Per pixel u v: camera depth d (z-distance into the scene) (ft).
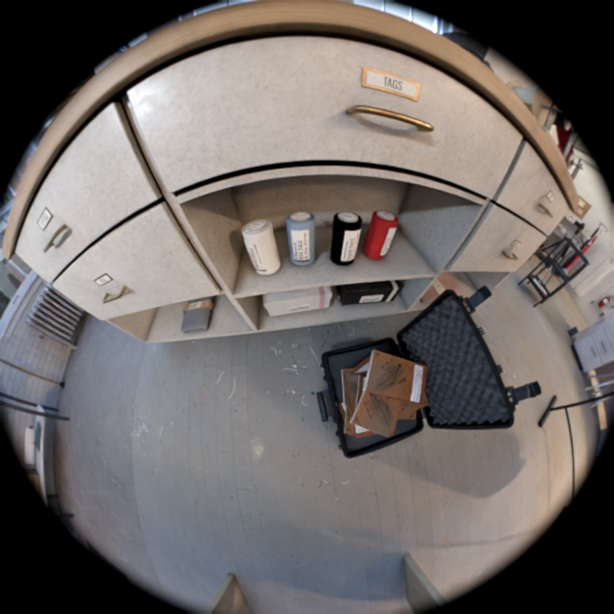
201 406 1.931
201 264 1.043
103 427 1.373
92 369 2.034
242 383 2.148
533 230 0.732
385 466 1.433
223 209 1.271
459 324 1.126
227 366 2.288
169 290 1.151
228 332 2.177
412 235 1.812
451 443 1.419
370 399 1.334
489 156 0.367
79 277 0.647
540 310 2.437
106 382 1.927
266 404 1.989
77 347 2.341
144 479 1.078
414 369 1.438
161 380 2.106
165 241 0.770
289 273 1.572
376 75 0.198
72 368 1.921
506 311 2.549
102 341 2.502
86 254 0.547
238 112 0.327
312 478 1.428
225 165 0.521
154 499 0.914
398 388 1.342
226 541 0.755
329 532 0.942
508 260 1.245
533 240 0.857
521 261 1.251
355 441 1.524
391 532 0.817
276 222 1.947
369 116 0.377
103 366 2.124
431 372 1.471
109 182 0.324
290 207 1.787
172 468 1.325
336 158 0.567
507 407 0.567
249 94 0.269
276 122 0.397
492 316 2.509
